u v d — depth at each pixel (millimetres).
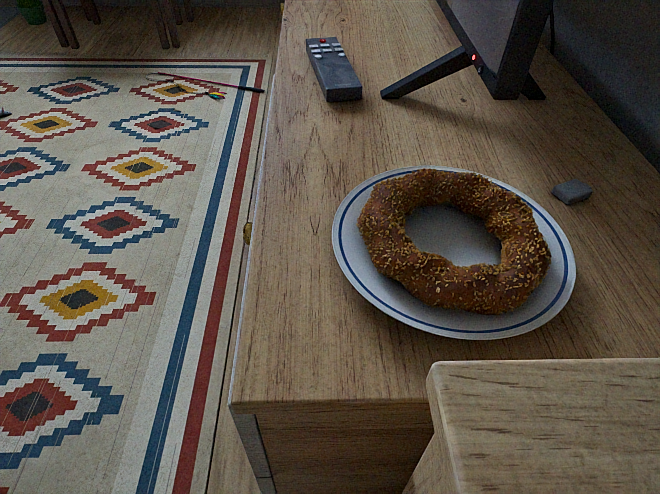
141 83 1594
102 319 888
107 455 708
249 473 698
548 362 180
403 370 284
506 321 290
